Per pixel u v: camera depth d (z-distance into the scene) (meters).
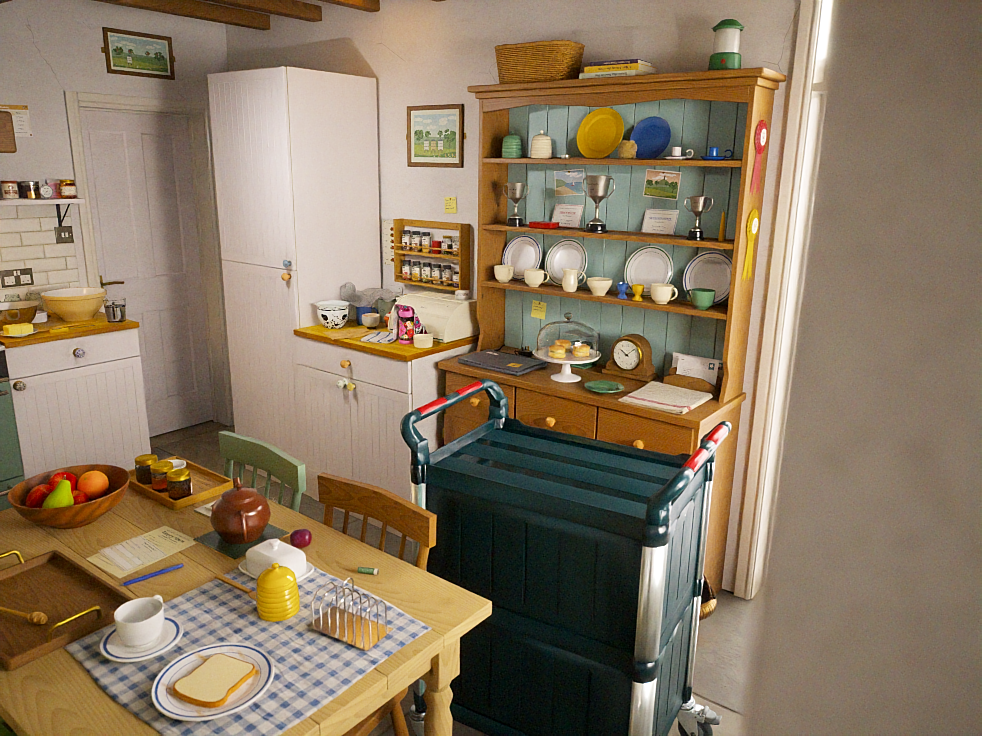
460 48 3.383
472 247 3.565
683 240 2.693
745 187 2.518
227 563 1.772
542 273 3.155
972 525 0.142
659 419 2.614
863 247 0.144
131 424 3.751
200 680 1.339
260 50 4.243
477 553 1.943
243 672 1.362
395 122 3.715
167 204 4.484
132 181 4.283
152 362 4.566
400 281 3.806
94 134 4.090
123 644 1.453
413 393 3.197
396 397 3.227
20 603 1.588
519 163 3.128
